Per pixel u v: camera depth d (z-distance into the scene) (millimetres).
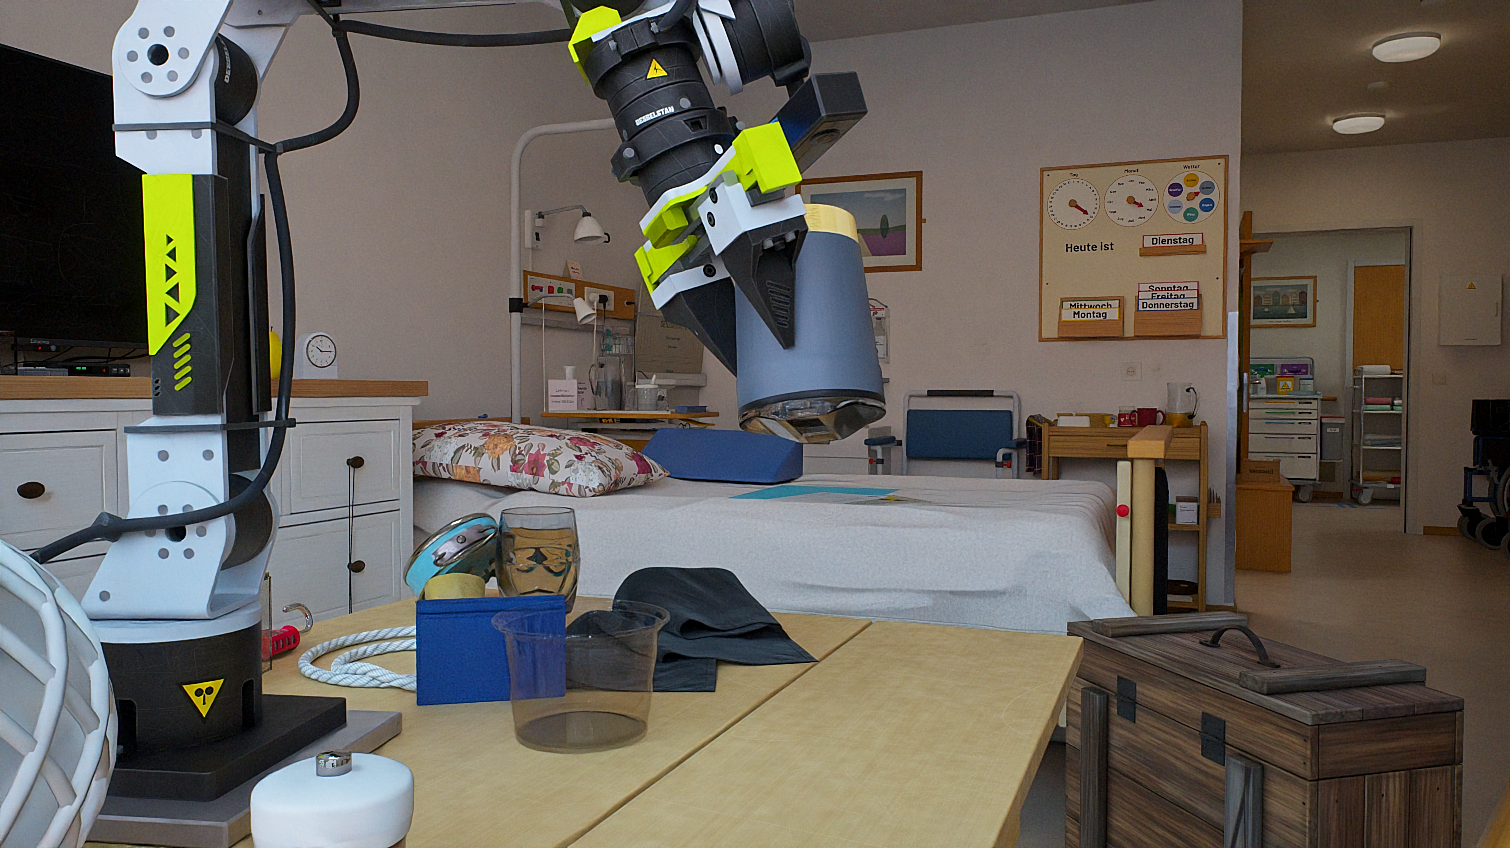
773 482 3220
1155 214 4703
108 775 448
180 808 559
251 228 655
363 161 3276
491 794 619
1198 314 4555
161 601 611
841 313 607
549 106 4216
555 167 4261
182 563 610
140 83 602
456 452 2849
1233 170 4602
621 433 4168
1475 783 2716
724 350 657
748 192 561
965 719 762
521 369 4062
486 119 3842
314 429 2368
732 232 567
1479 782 2723
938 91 5046
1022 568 2255
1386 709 1509
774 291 588
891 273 5150
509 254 3982
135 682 599
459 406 3721
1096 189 4789
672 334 5132
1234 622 1988
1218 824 1650
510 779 643
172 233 605
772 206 568
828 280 610
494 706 790
